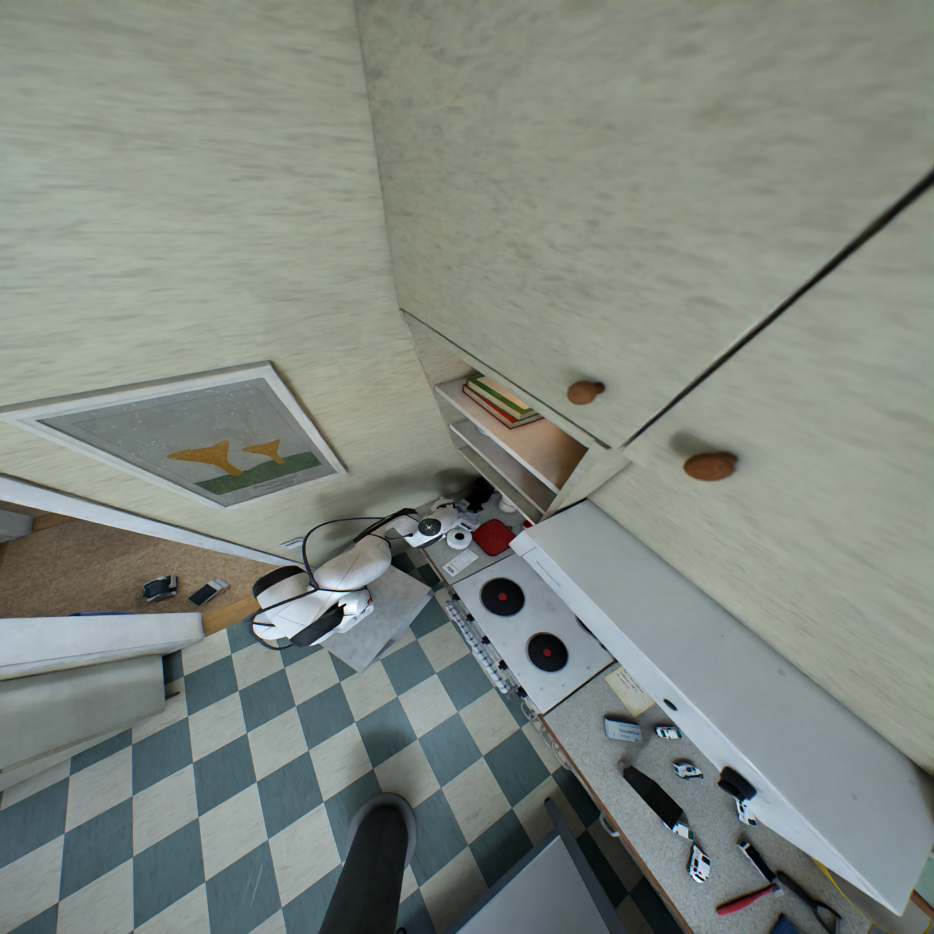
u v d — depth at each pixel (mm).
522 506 864
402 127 265
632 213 163
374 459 863
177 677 1578
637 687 963
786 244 125
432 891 1159
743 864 730
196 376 424
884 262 109
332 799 1309
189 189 284
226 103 254
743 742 344
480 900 1049
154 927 1083
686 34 118
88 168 251
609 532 527
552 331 251
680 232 151
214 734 1435
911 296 108
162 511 650
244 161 285
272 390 498
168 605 1813
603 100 148
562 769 1401
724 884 709
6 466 425
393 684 1594
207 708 1498
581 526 533
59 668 1142
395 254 396
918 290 107
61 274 294
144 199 278
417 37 209
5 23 192
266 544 1025
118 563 1974
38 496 477
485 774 1380
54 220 265
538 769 1398
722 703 368
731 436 182
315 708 1515
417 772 1375
